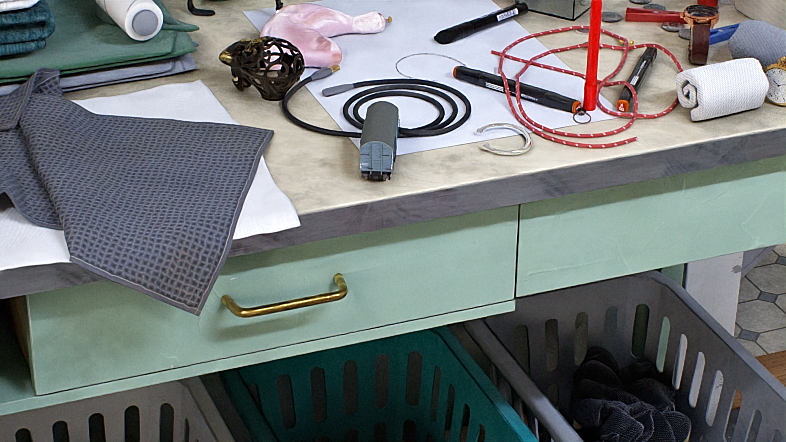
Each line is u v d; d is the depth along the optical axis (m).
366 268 1.923
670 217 2.048
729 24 2.251
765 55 2.079
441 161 1.925
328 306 1.927
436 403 2.858
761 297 3.441
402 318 1.970
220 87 2.075
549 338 2.884
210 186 1.858
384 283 1.941
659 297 2.735
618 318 2.760
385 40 2.193
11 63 2.037
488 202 1.902
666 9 2.289
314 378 2.749
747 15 2.269
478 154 1.940
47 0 2.206
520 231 1.980
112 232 1.764
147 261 1.752
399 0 2.301
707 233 2.079
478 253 1.969
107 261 1.742
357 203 1.847
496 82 2.066
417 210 1.874
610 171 1.943
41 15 2.025
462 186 1.881
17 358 1.906
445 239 1.945
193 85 2.071
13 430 2.455
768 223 2.107
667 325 2.841
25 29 2.037
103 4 2.117
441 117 2.002
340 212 1.840
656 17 2.250
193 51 2.088
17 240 1.765
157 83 2.082
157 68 2.086
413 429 2.865
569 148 1.955
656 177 1.970
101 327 1.836
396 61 2.141
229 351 1.906
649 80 2.107
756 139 1.998
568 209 1.990
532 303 2.694
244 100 2.047
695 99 1.998
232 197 1.836
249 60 2.018
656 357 2.755
